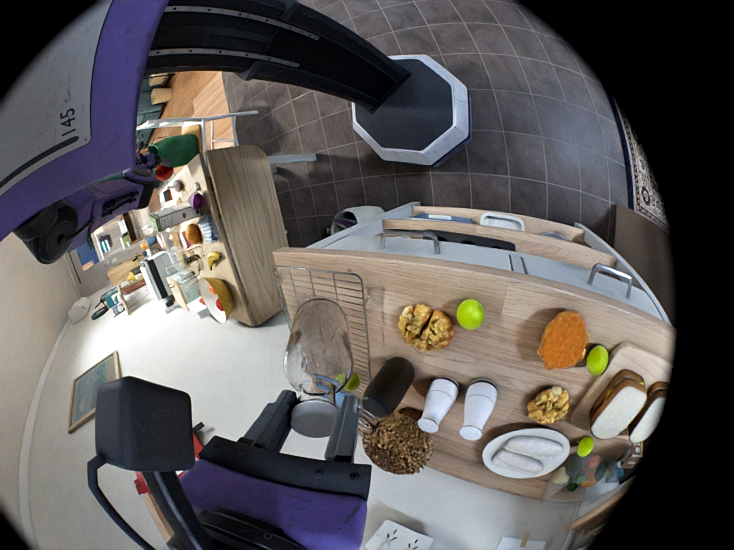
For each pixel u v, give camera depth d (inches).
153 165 25.26
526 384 8.67
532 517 6.11
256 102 47.70
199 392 30.38
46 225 5.86
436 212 32.20
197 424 24.21
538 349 7.64
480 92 18.42
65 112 2.54
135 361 40.58
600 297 4.32
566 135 11.09
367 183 43.41
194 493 3.03
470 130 21.38
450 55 16.65
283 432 6.57
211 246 38.35
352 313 16.02
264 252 40.15
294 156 42.96
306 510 2.86
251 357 35.76
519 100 14.24
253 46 9.36
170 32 4.63
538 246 15.05
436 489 13.52
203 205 33.61
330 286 15.09
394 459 12.93
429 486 14.02
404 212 32.57
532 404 8.13
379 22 18.12
